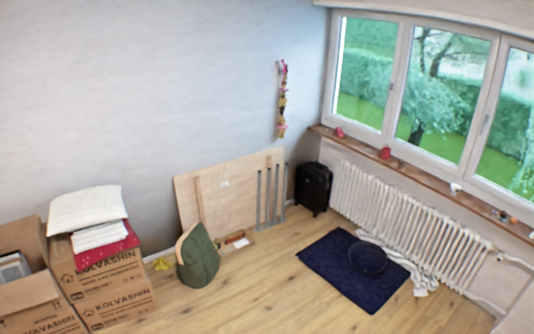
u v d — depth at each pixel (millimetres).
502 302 2007
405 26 2148
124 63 1846
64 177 1892
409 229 2567
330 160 3422
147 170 2300
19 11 1277
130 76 1912
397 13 2183
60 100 1677
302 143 3282
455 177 2185
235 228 3061
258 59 2487
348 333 2084
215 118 2487
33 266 1781
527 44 1422
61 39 1521
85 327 1866
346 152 3185
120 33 1739
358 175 2888
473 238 2005
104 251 1689
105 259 1765
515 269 1882
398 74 2351
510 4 1319
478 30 1679
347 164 2972
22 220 1631
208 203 2754
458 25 1789
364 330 2101
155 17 1831
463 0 1566
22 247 1683
